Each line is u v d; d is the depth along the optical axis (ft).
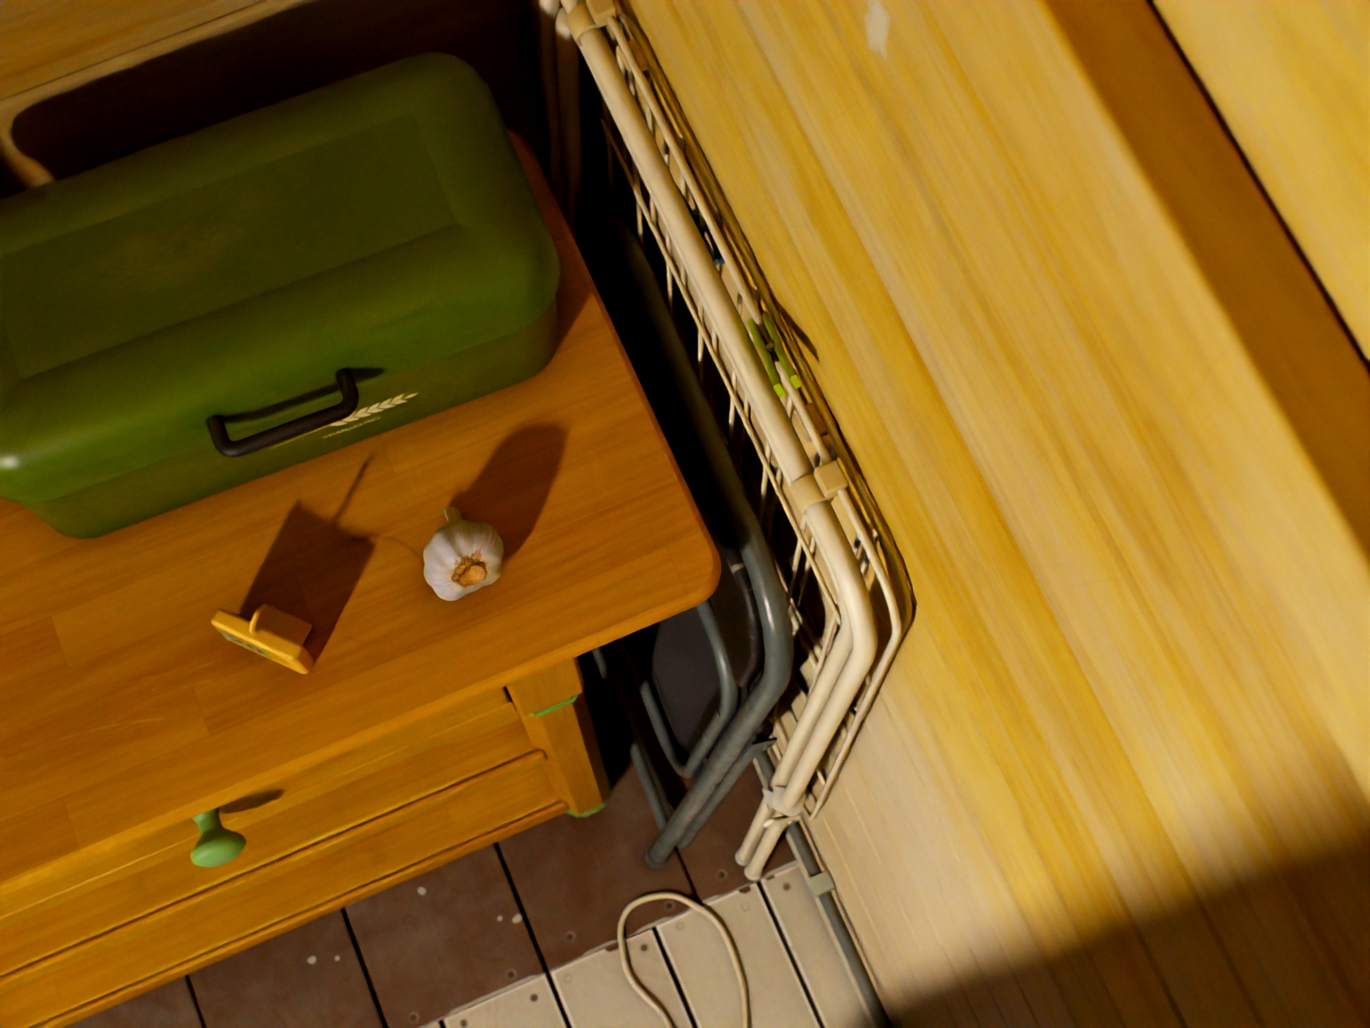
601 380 4.246
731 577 4.323
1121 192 1.603
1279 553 1.586
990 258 2.289
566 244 4.355
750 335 3.834
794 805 5.201
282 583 4.119
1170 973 2.790
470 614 4.083
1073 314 2.095
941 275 2.504
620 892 6.807
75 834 3.960
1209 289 1.526
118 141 4.352
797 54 2.749
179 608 4.109
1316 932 2.141
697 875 6.817
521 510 4.155
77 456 3.714
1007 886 3.669
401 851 6.287
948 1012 5.071
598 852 6.854
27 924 5.240
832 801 5.634
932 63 2.211
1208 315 1.534
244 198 3.804
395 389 3.991
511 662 4.047
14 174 4.304
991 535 2.777
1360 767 1.601
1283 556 1.581
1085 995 3.392
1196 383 1.611
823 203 2.946
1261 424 1.520
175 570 4.137
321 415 3.745
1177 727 2.313
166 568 4.139
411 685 4.038
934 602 3.299
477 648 4.059
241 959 6.773
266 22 4.169
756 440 4.027
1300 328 1.512
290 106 3.888
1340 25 1.352
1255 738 2.076
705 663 5.204
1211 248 1.537
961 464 2.780
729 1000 6.675
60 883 4.380
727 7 3.035
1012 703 3.052
